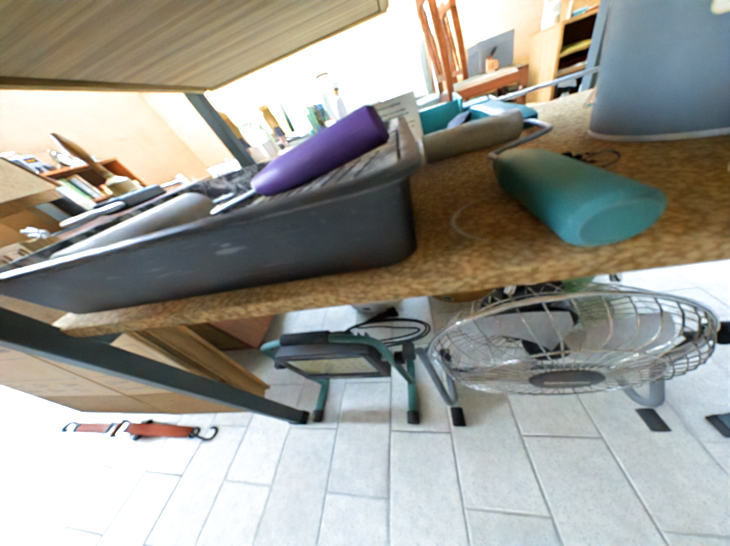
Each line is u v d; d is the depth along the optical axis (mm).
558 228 102
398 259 133
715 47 127
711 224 98
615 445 325
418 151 95
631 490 291
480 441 370
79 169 1831
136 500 445
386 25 2089
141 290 170
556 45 1126
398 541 311
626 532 268
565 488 307
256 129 1584
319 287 143
